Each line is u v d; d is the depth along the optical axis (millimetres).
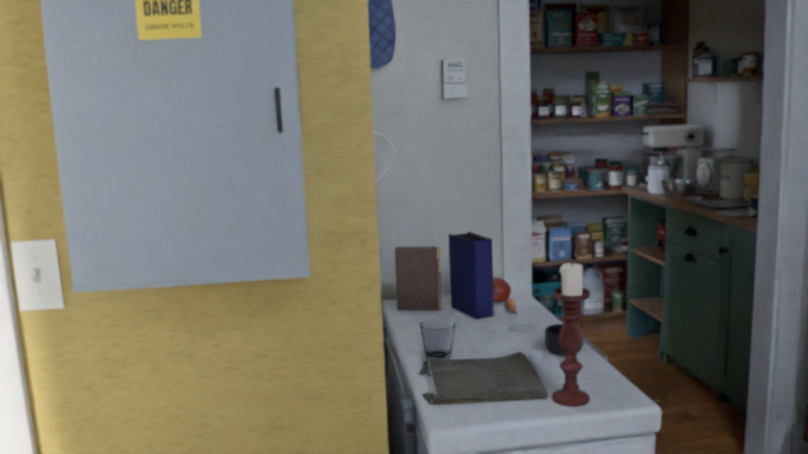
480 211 2363
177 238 1087
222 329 1226
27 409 1188
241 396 1251
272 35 1056
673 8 4221
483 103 2304
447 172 2326
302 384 1262
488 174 2346
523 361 1630
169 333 1214
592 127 4435
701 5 3973
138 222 1075
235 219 1094
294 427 1274
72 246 1067
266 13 1050
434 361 1661
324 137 1195
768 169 2559
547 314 2031
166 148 1063
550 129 4400
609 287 4545
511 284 2402
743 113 3657
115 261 1080
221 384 1242
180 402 1237
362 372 1274
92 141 1046
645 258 4212
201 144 1069
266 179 1091
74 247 1068
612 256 4293
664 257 3917
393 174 2303
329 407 1276
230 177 1083
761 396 2677
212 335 1225
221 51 1050
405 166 2304
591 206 4522
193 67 1048
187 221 1085
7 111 1118
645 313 4227
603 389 1507
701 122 4062
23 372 1186
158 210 1076
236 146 1076
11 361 1164
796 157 2471
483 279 1999
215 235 1094
